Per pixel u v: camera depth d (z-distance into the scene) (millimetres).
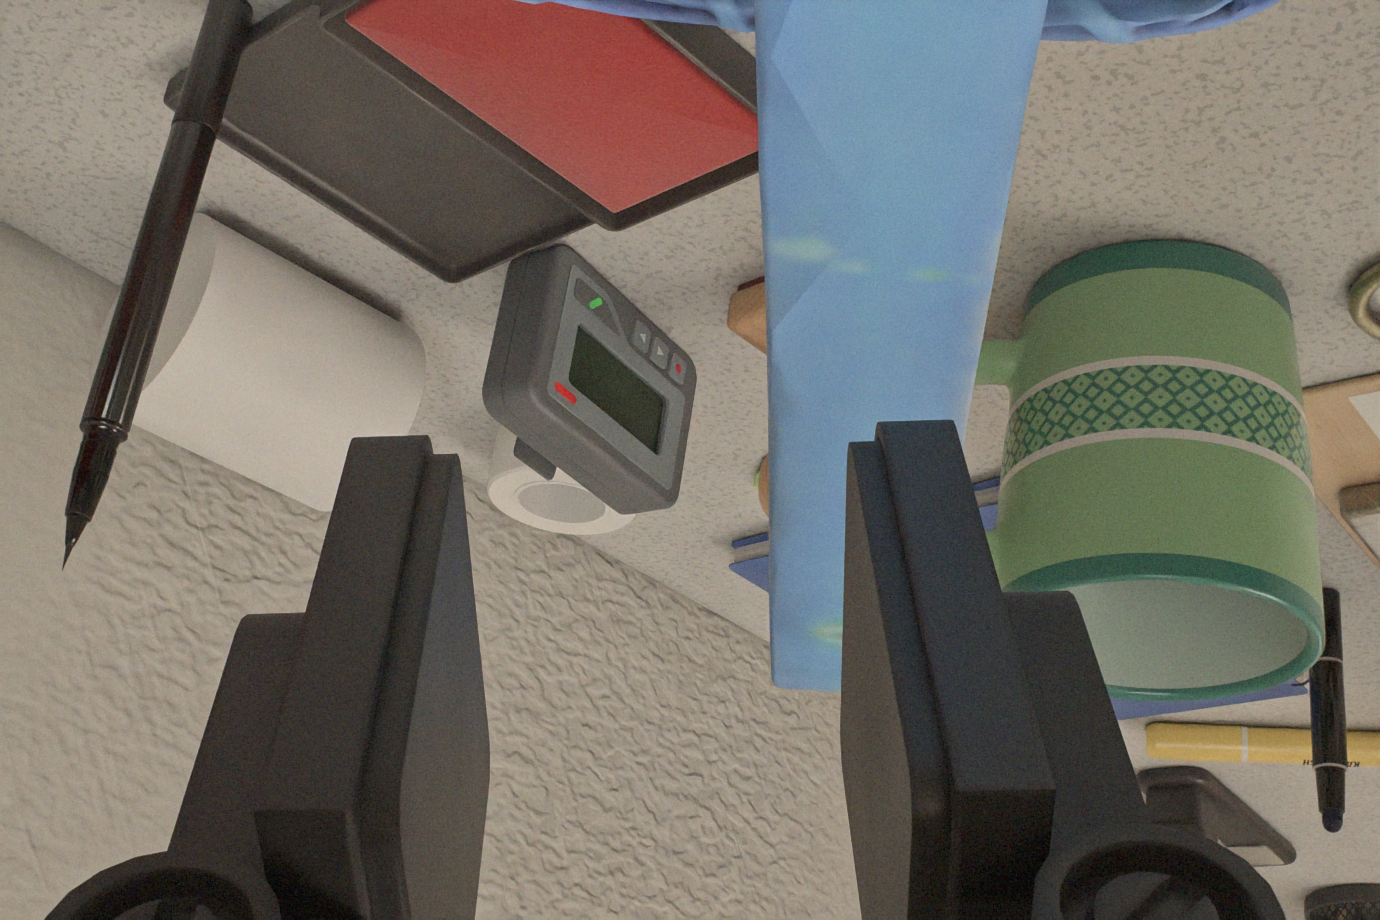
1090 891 94
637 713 774
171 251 449
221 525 642
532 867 711
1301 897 1089
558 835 725
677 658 800
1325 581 713
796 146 137
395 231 568
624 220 530
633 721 771
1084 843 95
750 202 539
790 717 847
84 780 582
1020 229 534
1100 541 484
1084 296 529
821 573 198
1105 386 507
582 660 757
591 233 563
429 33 467
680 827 777
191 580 628
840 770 866
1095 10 278
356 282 605
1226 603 547
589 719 752
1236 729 851
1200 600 553
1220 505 483
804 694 859
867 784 122
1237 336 512
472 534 728
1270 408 505
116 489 615
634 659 780
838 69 128
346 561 114
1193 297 516
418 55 476
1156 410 498
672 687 793
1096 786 106
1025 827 96
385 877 99
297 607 658
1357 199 503
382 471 122
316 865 97
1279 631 525
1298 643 513
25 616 580
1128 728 878
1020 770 96
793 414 173
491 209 553
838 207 144
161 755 604
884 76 129
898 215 145
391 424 587
